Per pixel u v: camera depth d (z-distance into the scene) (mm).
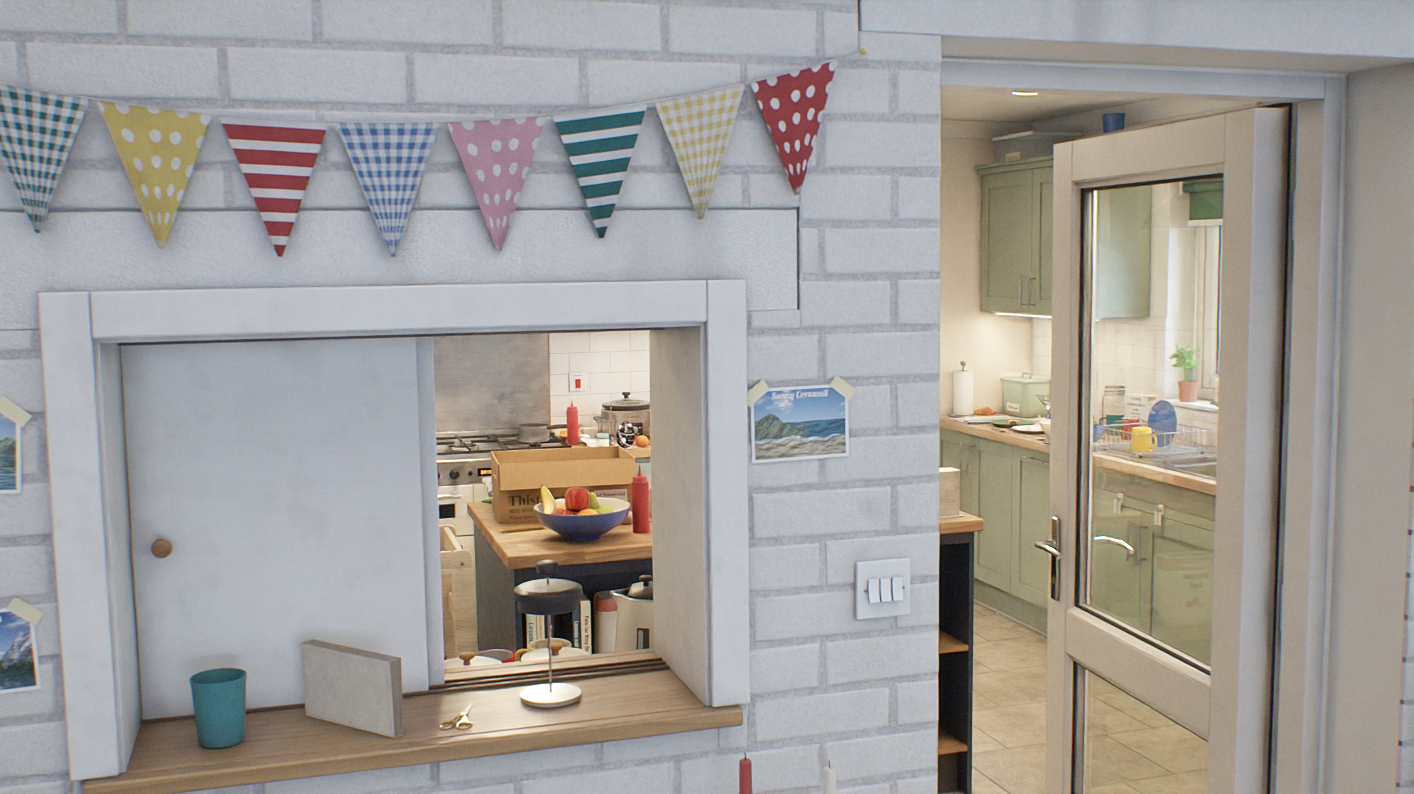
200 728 1746
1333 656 2454
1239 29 2067
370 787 1764
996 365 7046
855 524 1944
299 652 1907
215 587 1863
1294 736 2496
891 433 1950
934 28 1910
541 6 1737
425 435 1955
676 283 1812
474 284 1733
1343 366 2402
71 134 1564
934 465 1975
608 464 4284
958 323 6955
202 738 1748
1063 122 6672
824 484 1925
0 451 1589
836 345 1908
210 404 1839
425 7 1693
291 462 1879
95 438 1609
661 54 1794
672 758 1893
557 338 6310
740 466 1865
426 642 1962
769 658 1922
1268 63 2226
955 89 2181
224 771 1677
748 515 1894
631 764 1875
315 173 1672
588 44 1761
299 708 1905
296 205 1652
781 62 1847
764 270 1865
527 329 1770
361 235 1696
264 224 1639
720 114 1804
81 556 1615
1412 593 2278
